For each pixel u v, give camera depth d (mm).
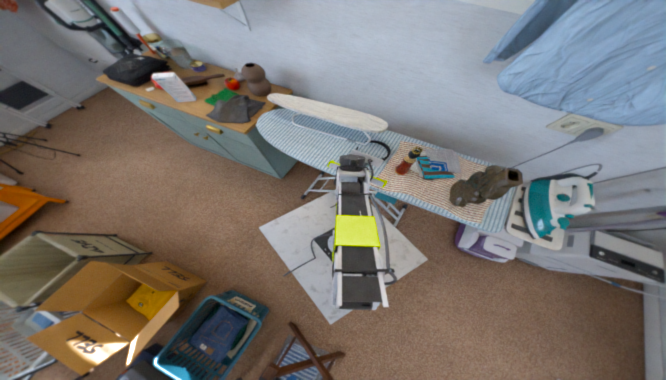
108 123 1892
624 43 376
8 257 1002
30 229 1447
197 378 965
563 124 652
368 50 674
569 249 1036
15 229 1445
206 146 1558
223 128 965
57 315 1049
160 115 1211
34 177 1629
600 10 347
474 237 1290
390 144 799
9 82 1612
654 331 1221
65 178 1631
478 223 663
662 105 436
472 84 642
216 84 1013
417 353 1182
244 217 1521
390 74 725
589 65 424
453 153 781
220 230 1474
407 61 656
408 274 1370
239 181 1654
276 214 1536
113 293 1129
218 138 1195
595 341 1226
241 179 1662
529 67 460
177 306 952
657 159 631
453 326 1244
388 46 636
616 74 418
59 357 834
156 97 964
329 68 809
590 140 660
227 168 1705
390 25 579
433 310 1280
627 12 343
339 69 794
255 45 850
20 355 1045
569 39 393
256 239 1451
